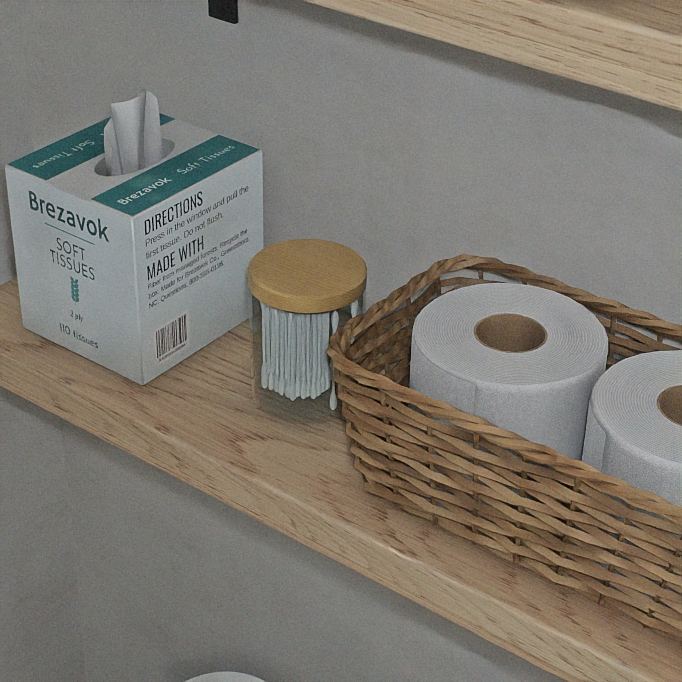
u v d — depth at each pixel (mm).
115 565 1426
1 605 1401
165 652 1437
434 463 846
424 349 851
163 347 1005
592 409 809
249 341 1050
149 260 962
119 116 985
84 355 1028
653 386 824
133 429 977
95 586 1465
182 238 981
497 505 833
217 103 1078
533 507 812
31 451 1360
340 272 943
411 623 1192
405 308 924
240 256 1039
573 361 843
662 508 750
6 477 1345
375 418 861
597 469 805
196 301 1017
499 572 854
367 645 1239
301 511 906
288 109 1038
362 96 992
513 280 980
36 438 1359
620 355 952
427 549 870
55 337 1040
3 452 1330
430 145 974
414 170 992
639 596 801
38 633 1461
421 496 894
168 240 971
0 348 1038
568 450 857
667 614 792
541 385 824
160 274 976
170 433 959
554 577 834
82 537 1441
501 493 823
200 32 1059
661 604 815
